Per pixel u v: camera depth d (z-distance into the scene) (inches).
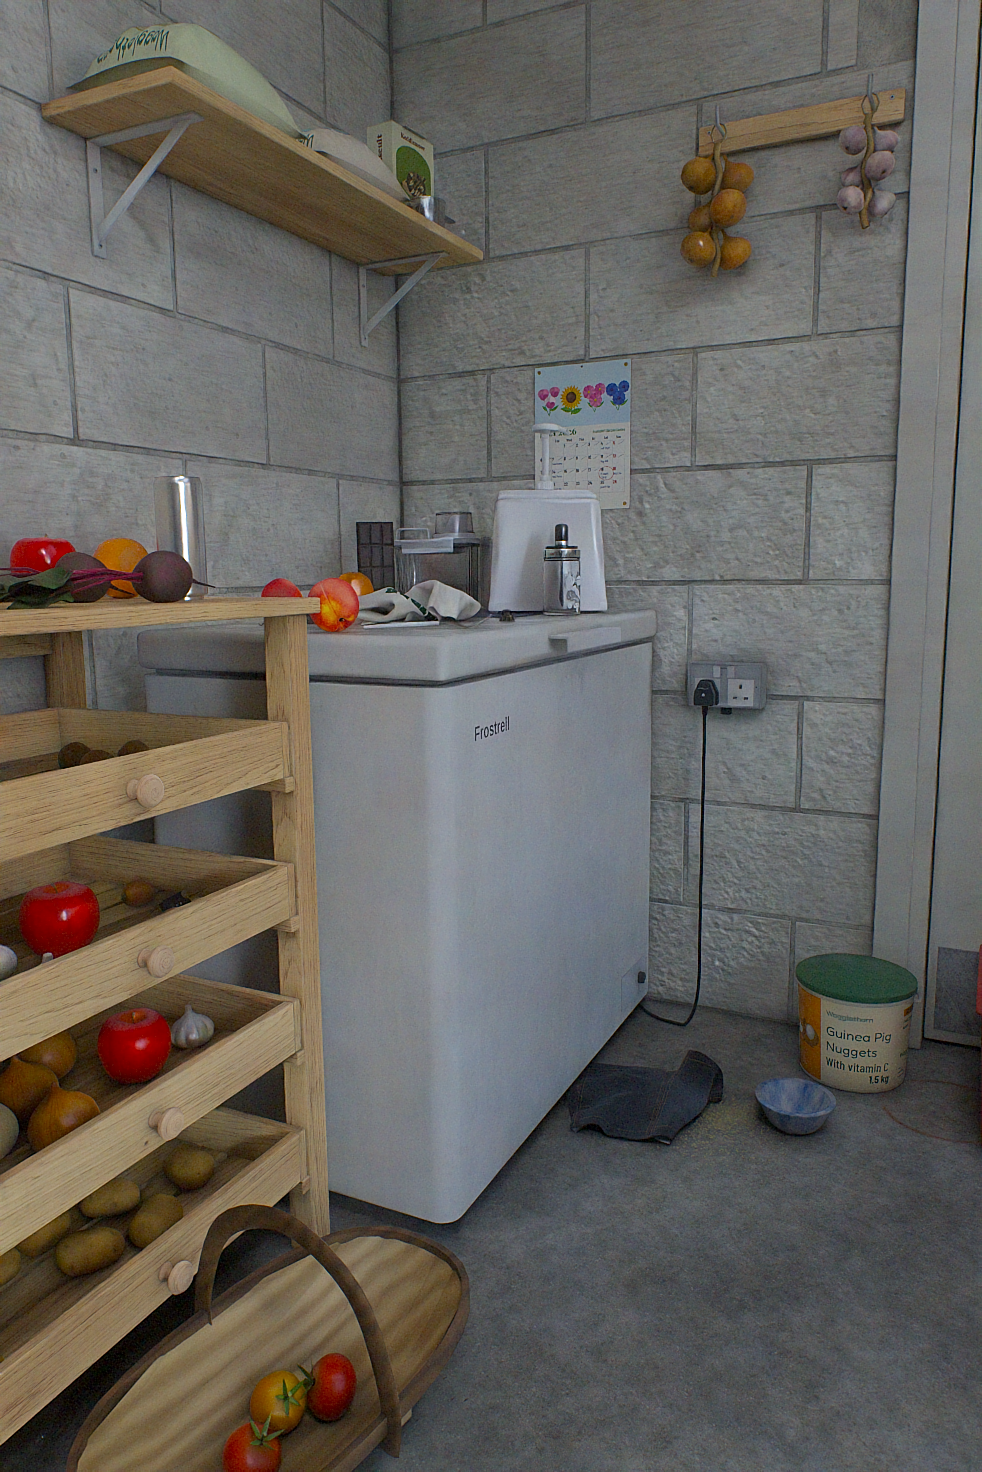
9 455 56.21
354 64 82.51
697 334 79.18
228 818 58.47
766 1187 61.86
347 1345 47.23
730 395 78.75
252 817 57.69
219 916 47.73
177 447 67.49
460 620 66.87
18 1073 46.09
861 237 73.22
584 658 68.37
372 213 72.37
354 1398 44.78
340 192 68.27
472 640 53.47
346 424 84.43
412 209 77.53
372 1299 48.83
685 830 85.45
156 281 65.01
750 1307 51.88
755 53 74.54
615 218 80.66
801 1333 50.08
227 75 57.77
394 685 52.95
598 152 80.51
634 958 82.21
